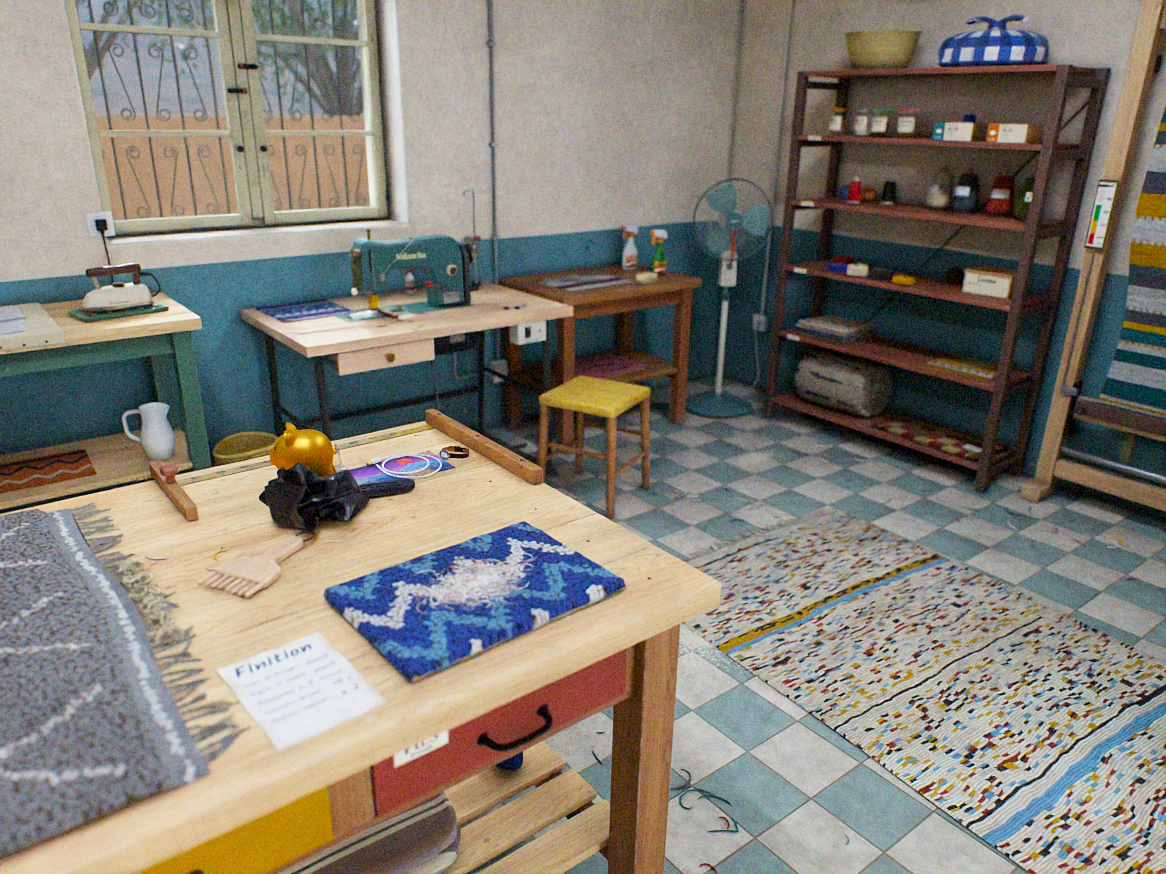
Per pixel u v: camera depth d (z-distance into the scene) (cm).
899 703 239.2
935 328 414.4
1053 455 367.1
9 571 139.0
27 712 107.5
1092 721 233.5
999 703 240.0
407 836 155.0
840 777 213.5
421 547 153.6
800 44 440.5
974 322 398.5
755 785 210.2
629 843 160.1
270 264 349.6
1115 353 339.7
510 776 182.6
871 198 415.0
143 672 117.6
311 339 303.6
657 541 328.5
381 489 172.9
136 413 334.7
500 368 429.7
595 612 134.7
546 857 163.0
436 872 156.6
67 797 94.4
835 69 427.7
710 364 533.0
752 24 461.0
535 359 447.6
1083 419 356.9
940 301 409.5
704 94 465.4
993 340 393.2
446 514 166.6
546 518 165.3
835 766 216.9
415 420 413.6
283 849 111.7
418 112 369.3
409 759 120.5
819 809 203.4
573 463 399.2
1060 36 345.5
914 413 433.1
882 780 212.5
